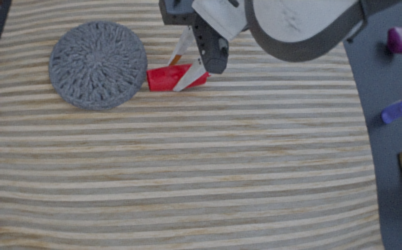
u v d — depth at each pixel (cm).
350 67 56.6
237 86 52.3
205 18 28.7
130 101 49.1
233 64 53.9
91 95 46.6
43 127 46.0
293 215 44.7
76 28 51.1
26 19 53.7
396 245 44.2
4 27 52.6
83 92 46.7
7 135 44.7
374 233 44.4
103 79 47.8
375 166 49.4
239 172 46.4
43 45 51.6
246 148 48.1
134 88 48.2
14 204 40.7
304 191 46.3
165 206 43.4
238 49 55.3
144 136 47.1
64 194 42.5
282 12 18.7
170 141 47.2
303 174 47.4
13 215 40.0
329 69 55.7
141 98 49.6
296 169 47.6
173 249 41.3
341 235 44.0
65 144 45.4
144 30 54.8
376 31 62.6
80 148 45.4
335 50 57.7
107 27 51.6
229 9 28.5
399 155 50.6
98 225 41.5
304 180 47.0
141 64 49.5
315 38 18.8
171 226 42.5
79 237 40.5
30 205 41.1
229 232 42.9
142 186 44.2
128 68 48.9
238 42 55.9
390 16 65.8
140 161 45.5
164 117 48.7
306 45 19.5
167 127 48.1
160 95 50.1
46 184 42.7
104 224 41.6
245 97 51.6
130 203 43.1
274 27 19.7
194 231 42.5
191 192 44.5
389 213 46.2
